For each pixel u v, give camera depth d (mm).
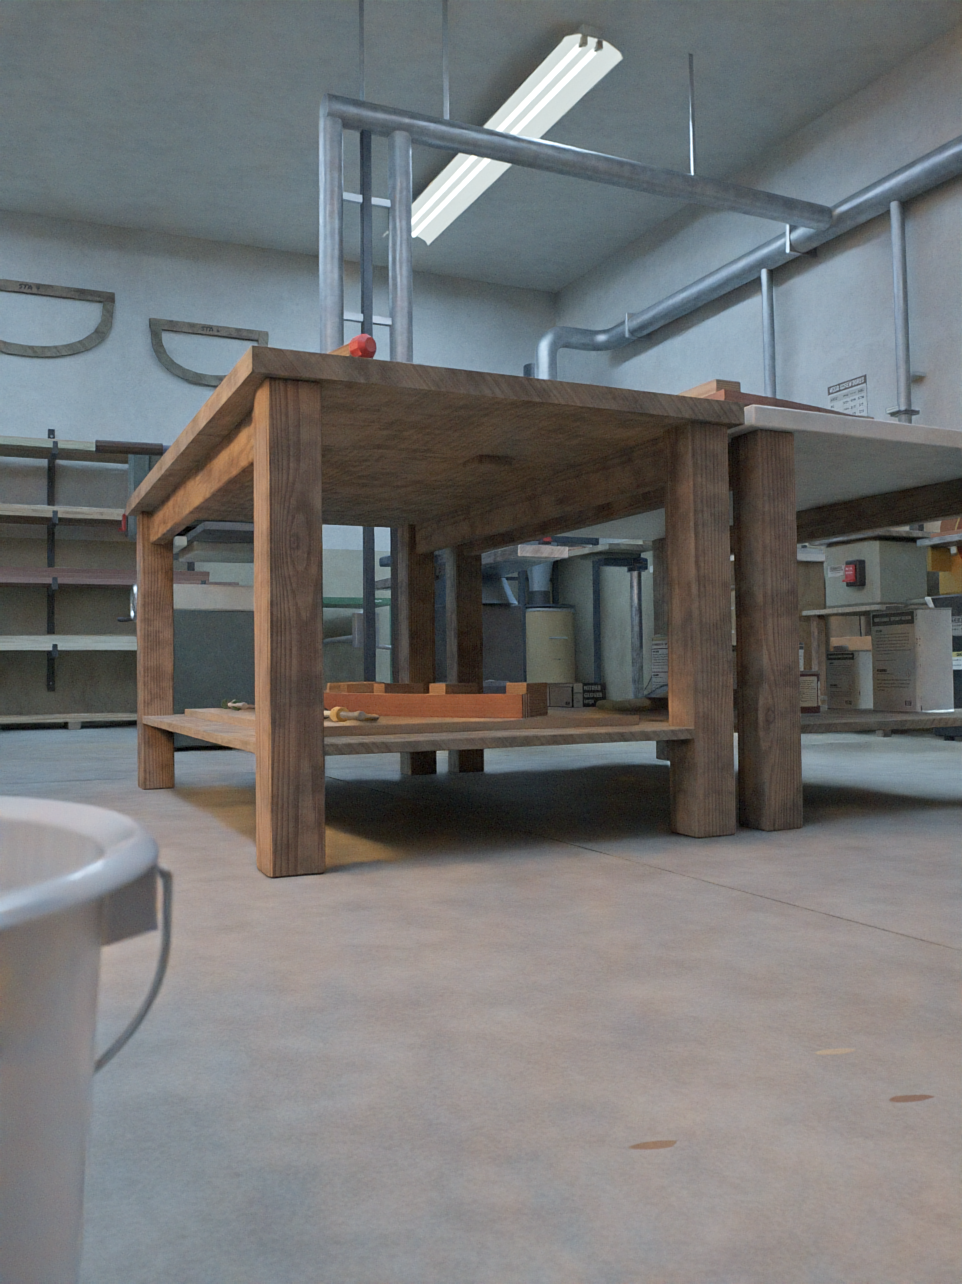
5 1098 204
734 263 6134
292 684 1627
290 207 6816
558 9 4785
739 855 1751
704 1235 567
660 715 2509
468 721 1923
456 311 8070
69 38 4929
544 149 4709
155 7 4714
